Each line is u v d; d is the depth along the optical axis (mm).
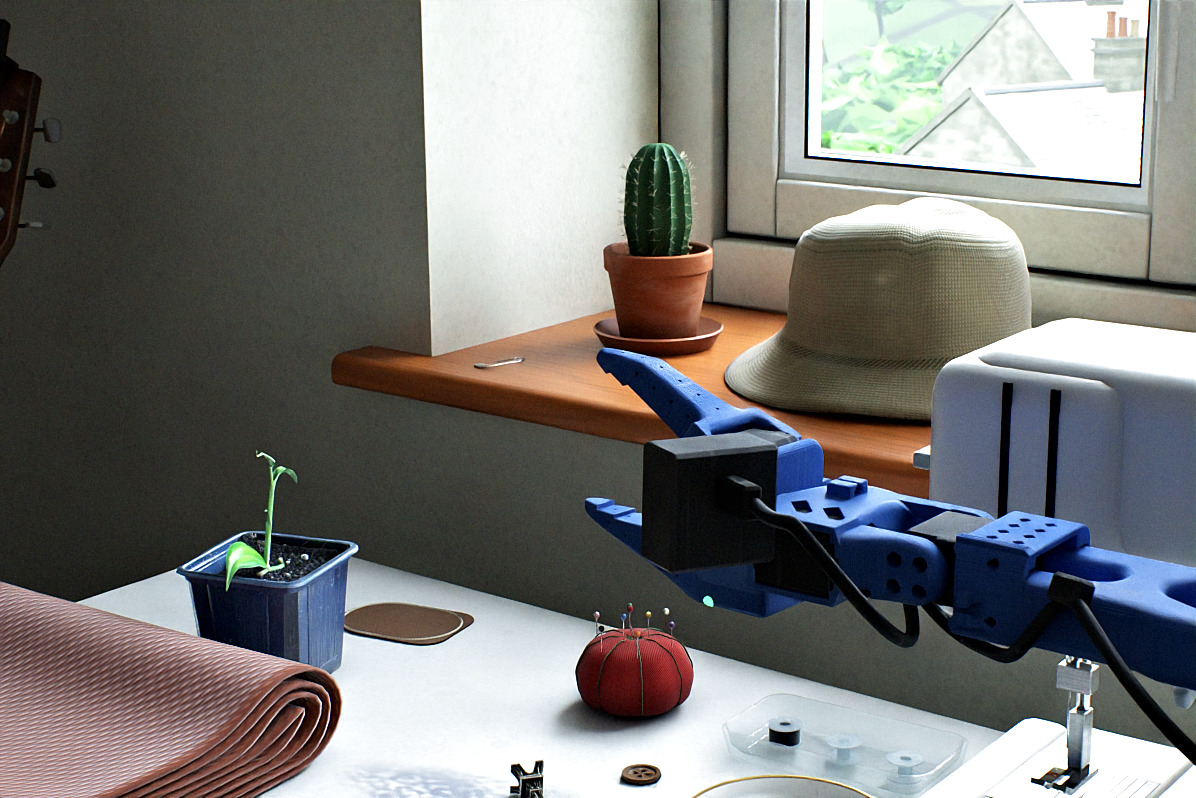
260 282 1740
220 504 1832
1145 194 1572
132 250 1840
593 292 1780
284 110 1680
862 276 1436
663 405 795
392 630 1378
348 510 1727
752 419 797
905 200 1694
